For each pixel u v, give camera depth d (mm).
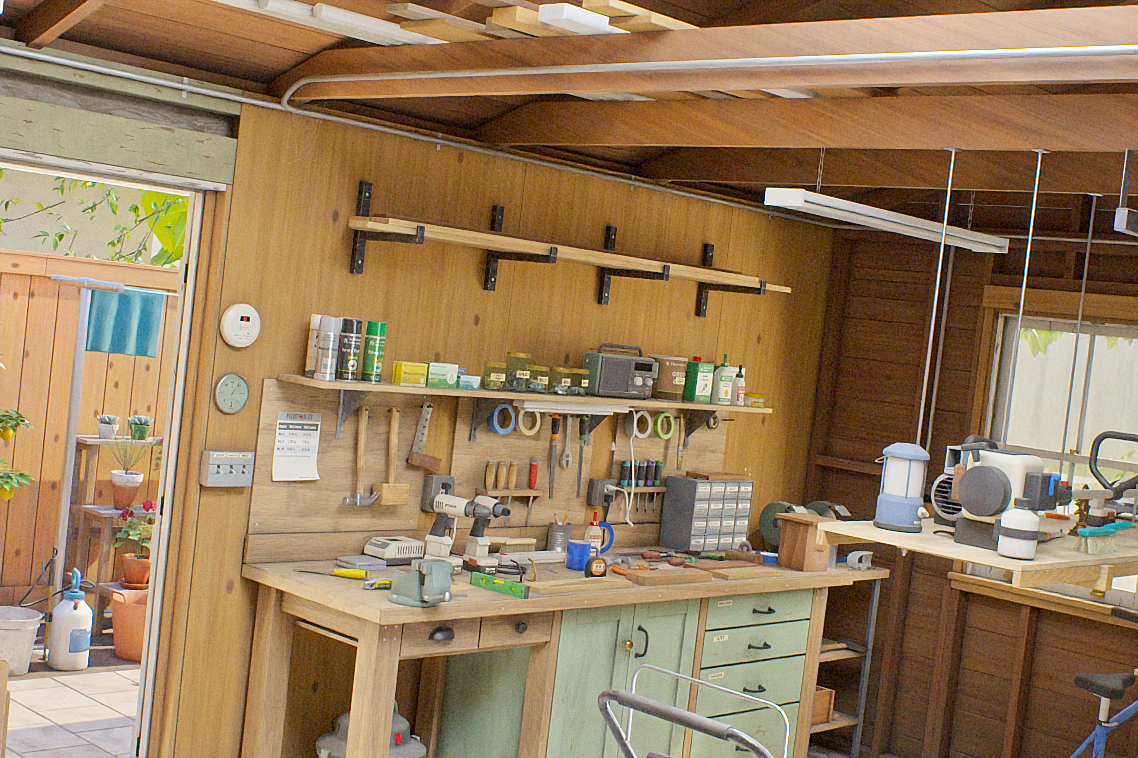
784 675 5976
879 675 6822
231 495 4797
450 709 5360
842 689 6950
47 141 4235
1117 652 6084
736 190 6623
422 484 5364
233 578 4836
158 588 4788
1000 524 3640
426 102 5176
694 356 6093
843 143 4386
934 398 6567
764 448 6784
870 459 6910
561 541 5713
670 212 6152
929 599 6671
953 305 6662
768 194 4377
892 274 6878
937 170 5169
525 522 5737
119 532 7834
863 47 3316
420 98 5134
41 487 7577
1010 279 6387
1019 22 3065
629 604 5256
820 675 7034
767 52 3491
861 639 6895
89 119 4318
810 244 6863
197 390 4713
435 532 5080
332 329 4743
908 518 3873
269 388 4842
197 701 4789
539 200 5619
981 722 6472
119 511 7437
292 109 4765
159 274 7899
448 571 4462
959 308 6641
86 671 6730
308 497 4999
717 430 6509
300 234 4875
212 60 4622
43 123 4221
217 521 4770
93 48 4375
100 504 7822
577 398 5497
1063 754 6216
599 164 5934
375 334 4868
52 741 5692
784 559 6079
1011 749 6280
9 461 7440
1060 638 6251
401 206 5158
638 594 5158
